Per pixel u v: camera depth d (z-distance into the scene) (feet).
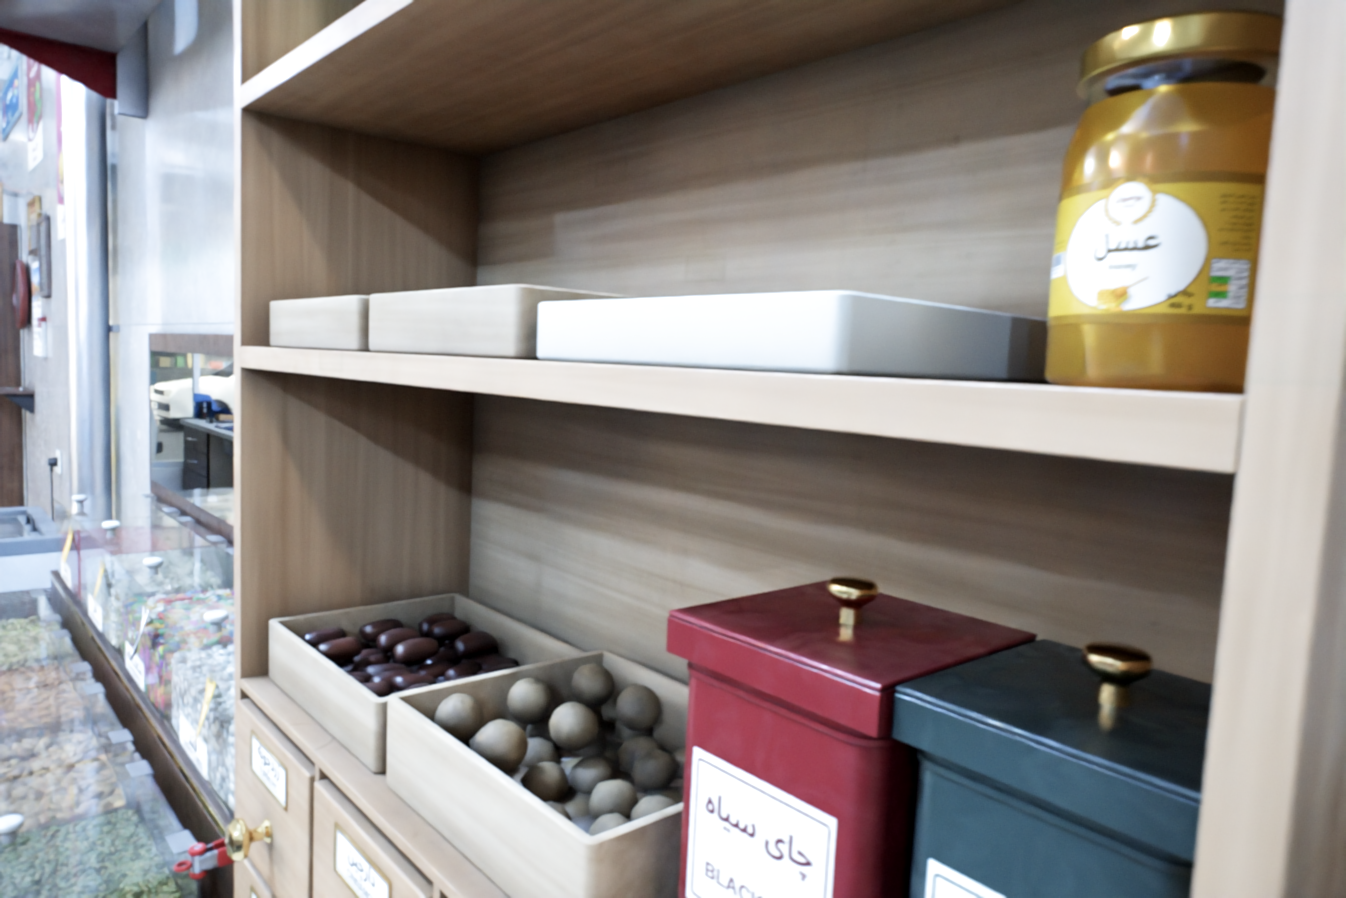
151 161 6.844
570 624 2.685
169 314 6.551
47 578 9.173
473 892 1.665
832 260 1.906
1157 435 0.721
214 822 3.300
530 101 2.320
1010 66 1.595
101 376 7.951
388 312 1.969
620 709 2.114
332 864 2.104
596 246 2.534
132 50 6.799
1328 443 0.635
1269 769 0.668
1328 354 0.634
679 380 1.154
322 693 2.342
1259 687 0.672
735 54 1.902
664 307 1.272
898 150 1.775
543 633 2.660
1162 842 0.889
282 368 2.310
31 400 12.722
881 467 1.827
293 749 2.354
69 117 7.650
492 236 2.964
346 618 2.811
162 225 6.635
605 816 1.747
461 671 2.592
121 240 7.789
